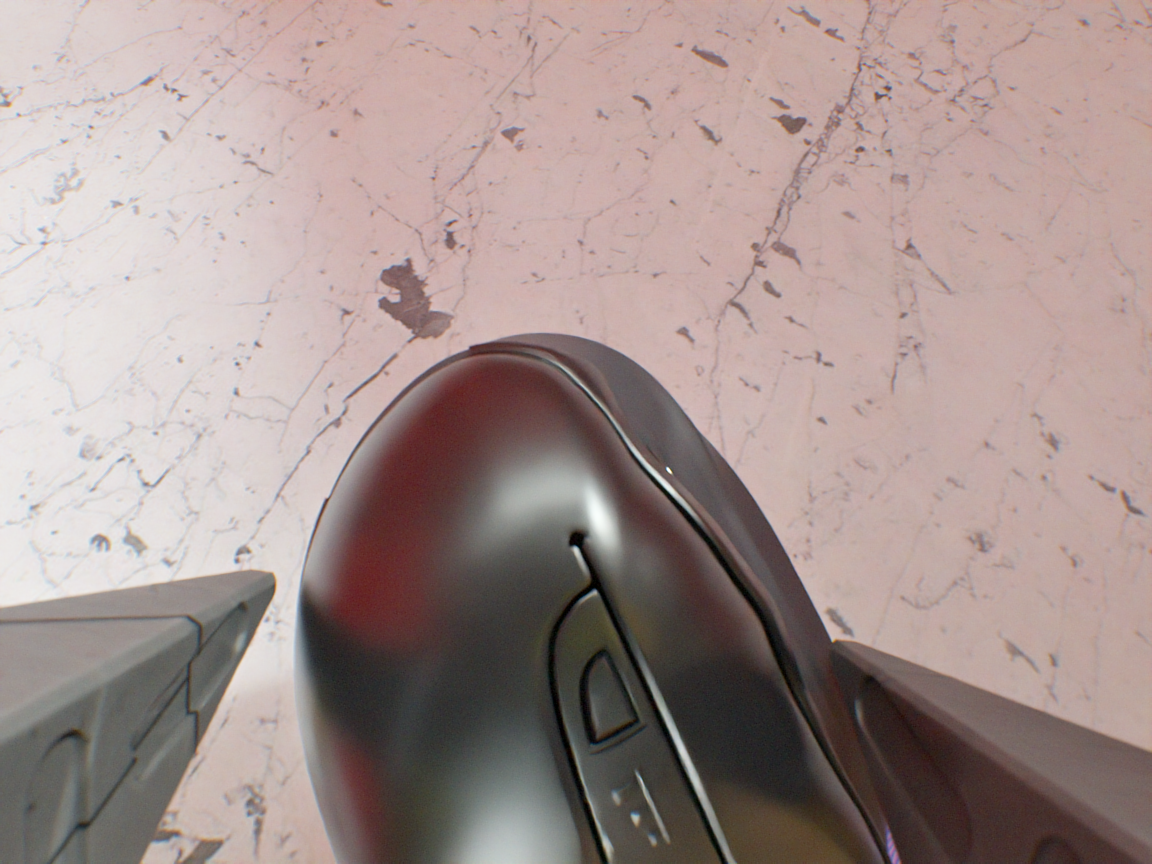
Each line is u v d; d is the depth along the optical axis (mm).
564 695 75
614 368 109
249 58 318
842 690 99
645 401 109
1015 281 259
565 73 315
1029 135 298
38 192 276
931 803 78
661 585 78
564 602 75
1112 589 204
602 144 293
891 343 245
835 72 317
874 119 302
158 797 73
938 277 260
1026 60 323
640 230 270
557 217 273
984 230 272
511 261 262
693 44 326
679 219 273
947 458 224
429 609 76
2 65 314
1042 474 222
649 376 113
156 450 223
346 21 332
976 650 195
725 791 80
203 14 333
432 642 75
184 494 216
